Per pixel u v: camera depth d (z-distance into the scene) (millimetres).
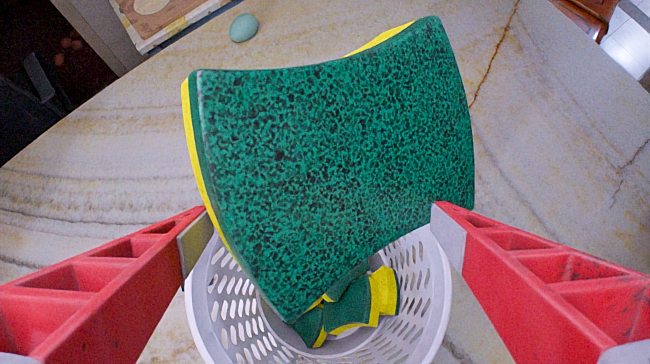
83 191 734
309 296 96
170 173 740
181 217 101
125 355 59
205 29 867
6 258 689
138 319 66
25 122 922
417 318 413
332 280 99
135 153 759
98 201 725
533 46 818
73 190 736
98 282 70
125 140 771
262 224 86
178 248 88
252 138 82
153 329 72
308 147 90
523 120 751
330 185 94
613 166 708
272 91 83
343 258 100
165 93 808
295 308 94
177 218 101
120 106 802
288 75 85
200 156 81
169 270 82
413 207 111
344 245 99
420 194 111
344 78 93
